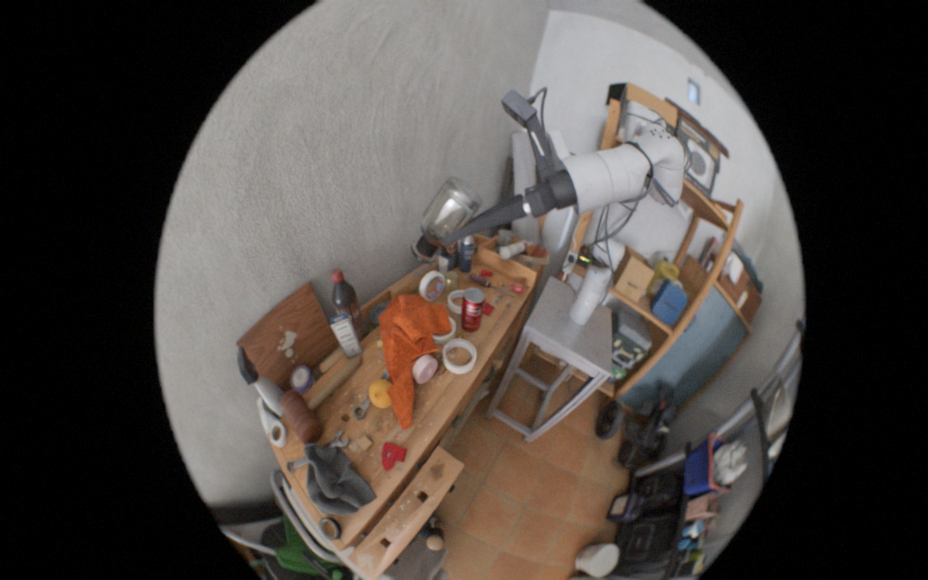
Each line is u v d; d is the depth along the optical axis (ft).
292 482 0.591
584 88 2.097
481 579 1.434
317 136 0.751
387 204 1.814
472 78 1.563
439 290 2.268
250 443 0.696
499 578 1.455
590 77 1.819
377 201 1.680
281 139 0.486
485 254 2.884
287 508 0.496
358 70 0.588
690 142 0.896
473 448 3.502
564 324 2.234
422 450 1.135
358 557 0.423
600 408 4.391
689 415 2.655
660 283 2.900
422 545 1.219
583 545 1.833
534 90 2.684
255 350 0.837
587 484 2.939
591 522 2.229
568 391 4.745
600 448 3.573
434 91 1.350
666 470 2.422
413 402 1.298
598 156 0.525
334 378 1.234
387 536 0.627
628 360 3.577
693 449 1.450
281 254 0.956
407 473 1.011
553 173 0.644
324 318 1.517
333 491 0.631
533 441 3.728
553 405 4.418
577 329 2.208
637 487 2.423
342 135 0.939
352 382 1.362
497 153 3.163
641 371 3.208
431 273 2.047
